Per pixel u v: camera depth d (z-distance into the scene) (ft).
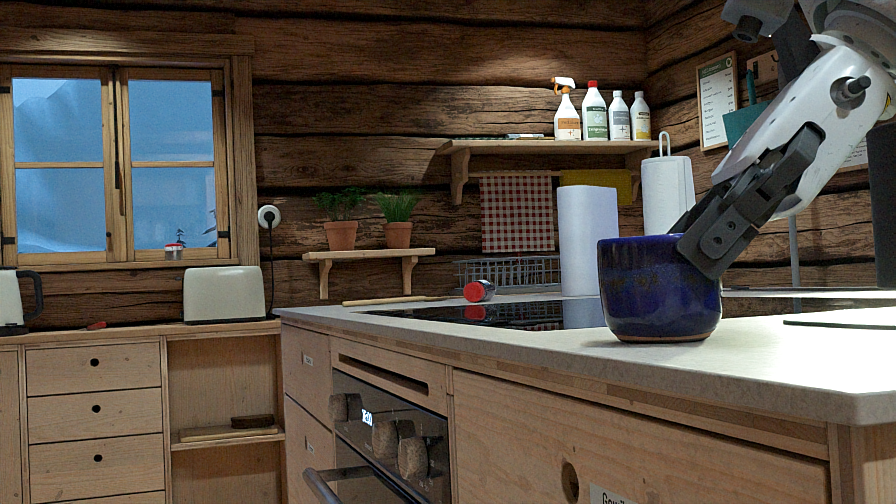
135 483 9.337
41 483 9.069
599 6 12.123
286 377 6.319
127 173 10.418
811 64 1.850
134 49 10.242
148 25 10.379
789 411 1.123
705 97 10.934
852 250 8.752
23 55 9.930
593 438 1.755
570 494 1.901
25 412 9.055
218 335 9.656
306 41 10.913
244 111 10.580
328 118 10.960
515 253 11.630
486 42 11.633
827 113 1.736
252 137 10.600
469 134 11.508
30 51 9.953
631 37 12.272
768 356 1.468
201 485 10.261
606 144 11.318
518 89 11.721
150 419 9.410
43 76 10.194
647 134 11.802
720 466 1.352
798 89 1.784
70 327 10.226
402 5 11.307
